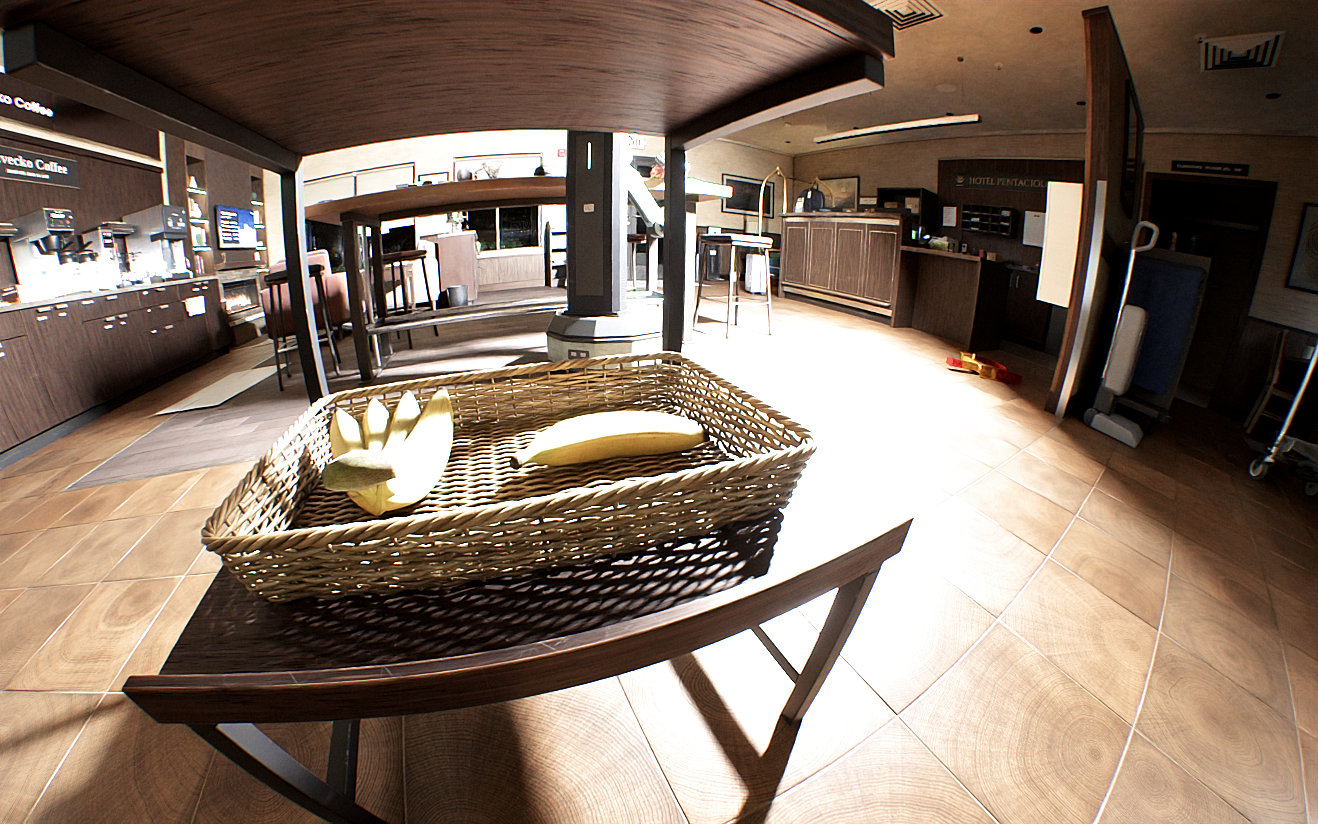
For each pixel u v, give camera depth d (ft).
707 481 0.854
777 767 1.215
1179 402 6.206
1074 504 2.613
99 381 4.079
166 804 0.519
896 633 1.793
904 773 1.073
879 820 0.918
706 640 0.740
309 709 0.448
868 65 0.682
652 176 6.178
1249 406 4.414
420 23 0.533
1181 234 8.053
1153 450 3.498
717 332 8.936
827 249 13.428
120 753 0.559
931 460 3.586
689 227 7.009
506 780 1.136
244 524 0.652
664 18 0.644
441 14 0.522
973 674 1.431
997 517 2.620
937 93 9.417
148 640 1.096
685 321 7.695
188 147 6.700
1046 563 2.028
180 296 6.877
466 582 0.808
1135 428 3.778
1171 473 2.847
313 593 0.643
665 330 2.068
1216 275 7.014
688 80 1.012
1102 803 0.625
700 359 6.801
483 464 1.262
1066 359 4.514
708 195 6.667
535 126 1.439
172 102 0.380
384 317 6.941
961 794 0.912
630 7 0.597
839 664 1.673
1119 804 0.584
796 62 0.804
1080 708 1.036
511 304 7.812
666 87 1.078
